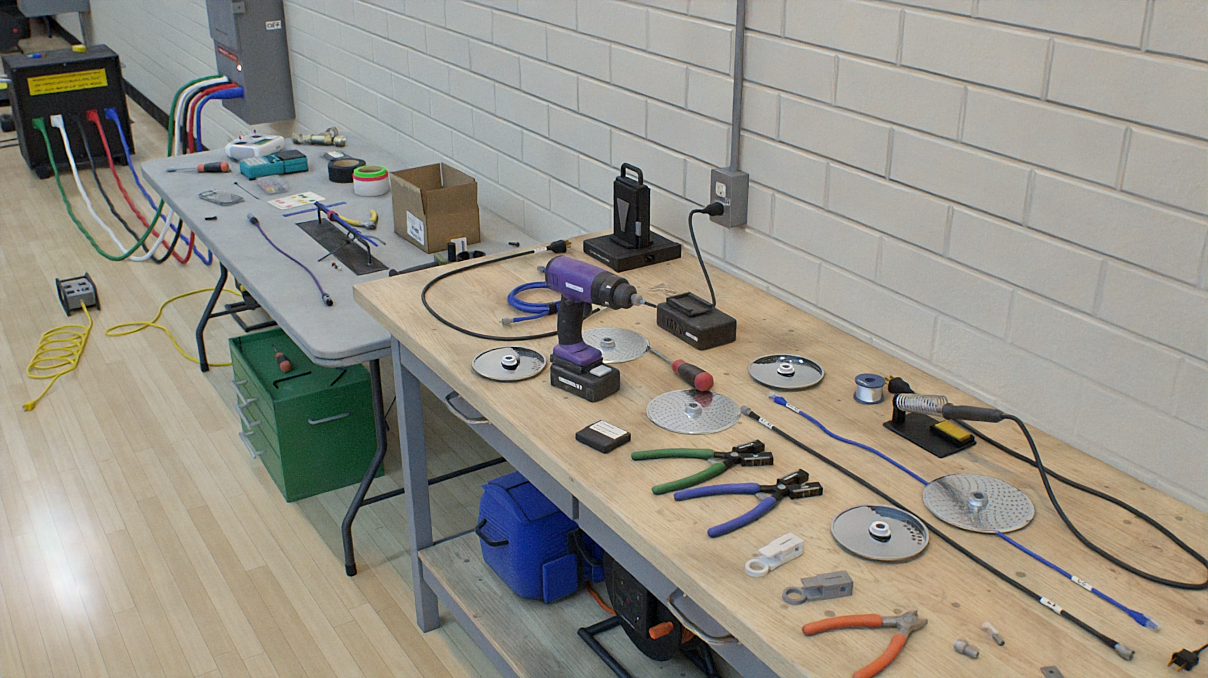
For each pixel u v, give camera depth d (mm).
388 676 2691
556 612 2515
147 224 5552
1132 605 1482
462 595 2570
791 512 1687
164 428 3767
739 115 2373
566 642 2424
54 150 6335
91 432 3744
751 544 1616
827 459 1809
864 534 1622
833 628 1443
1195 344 1633
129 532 3226
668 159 2649
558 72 2979
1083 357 1803
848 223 2191
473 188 3119
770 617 1470
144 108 7712
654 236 2663
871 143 2090
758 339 2228
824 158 2205
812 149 2228
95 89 6338
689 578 1555
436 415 3840
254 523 3267
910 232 2059
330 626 2856
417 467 2643
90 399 3954
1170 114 1585
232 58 4852
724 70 2401
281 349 3592
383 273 2995
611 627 2463
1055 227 1793
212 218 3384
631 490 1744
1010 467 1795
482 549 2620
